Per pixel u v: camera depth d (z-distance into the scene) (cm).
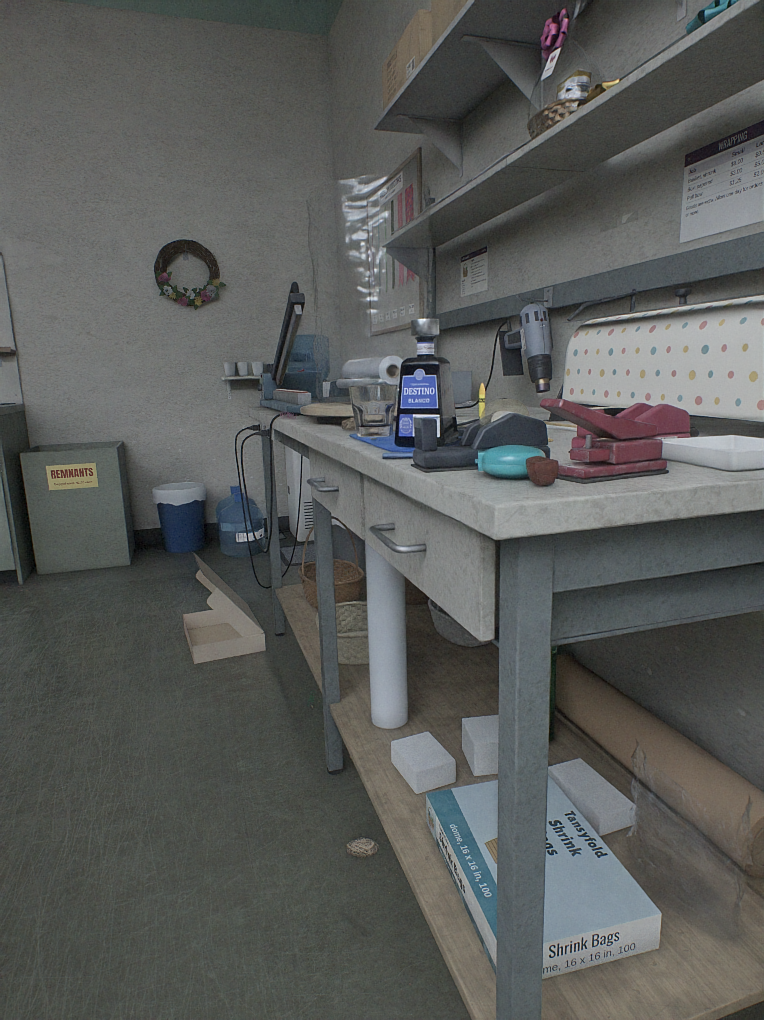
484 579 63.6
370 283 338.7
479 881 95.6
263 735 183.6
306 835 143.1
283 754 174.1
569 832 105.2
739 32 92.7
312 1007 104.1
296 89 379.0
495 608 66.6
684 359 100.9
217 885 129.7
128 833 145.4
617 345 116.4
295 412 172.4
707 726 138.8
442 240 233.0
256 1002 105.2
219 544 396.6
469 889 95.4
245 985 108.2
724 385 93.8
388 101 216.6
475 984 86.0
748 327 90.0
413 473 71.5
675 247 135.4
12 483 326.9
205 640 251.1
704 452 68.4
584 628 66.7
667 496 58.2
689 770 112.2
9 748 180.7
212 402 397.8
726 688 132.8
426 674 174.7
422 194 263.4
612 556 61.9
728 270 116.9
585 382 125.7
